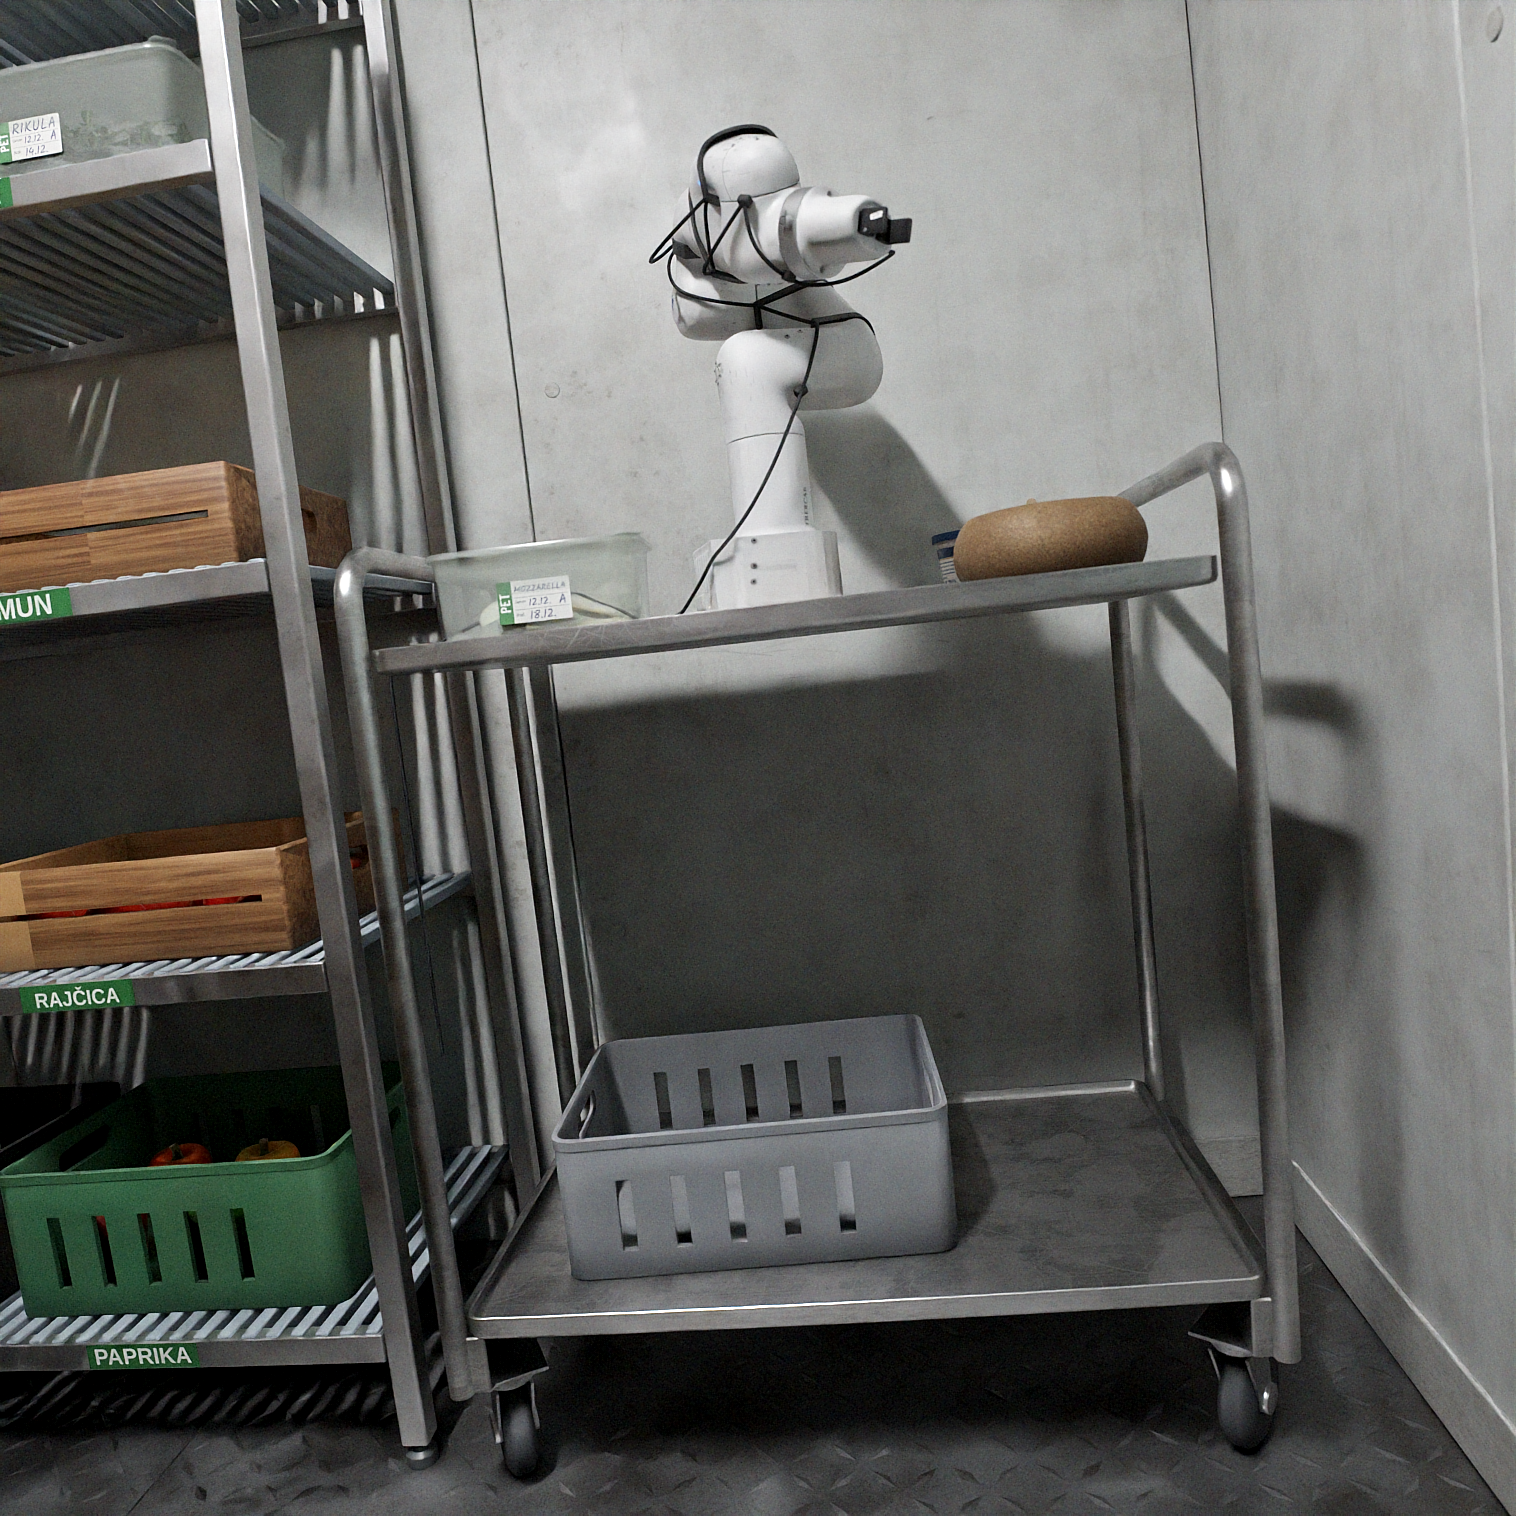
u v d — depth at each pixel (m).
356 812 1.453
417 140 1.497
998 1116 1.414
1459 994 0.973
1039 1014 1.537
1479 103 0.801
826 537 1.103
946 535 1.265
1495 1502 0.960
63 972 1.182
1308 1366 1.171
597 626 0.983
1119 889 1.510
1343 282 1.055
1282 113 1.147
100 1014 1.670
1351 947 1.199
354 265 1.367
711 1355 1.312
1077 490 1.463
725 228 1.006
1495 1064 0.922
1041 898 1.521
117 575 1.150
